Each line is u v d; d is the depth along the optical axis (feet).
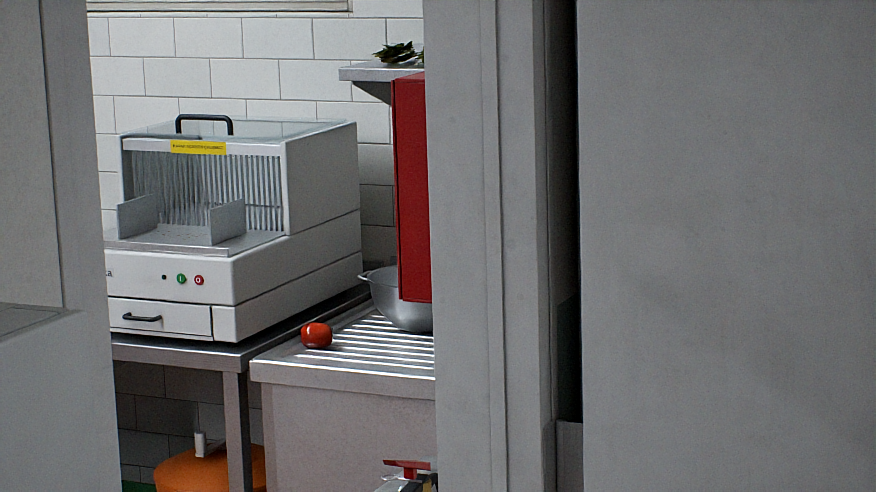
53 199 4.104
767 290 6.661
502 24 6.936
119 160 13.063
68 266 4.155
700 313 6.797
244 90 14.100
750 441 6.817
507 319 7.195
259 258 12.172
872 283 6.482
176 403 15.041
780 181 6.552
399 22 13.384
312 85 13.823
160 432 15.180
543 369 7.219
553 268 7.226
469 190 7.149
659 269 6.832
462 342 7.308
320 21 13.676
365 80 12.590
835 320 6.571
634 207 6.824
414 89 7.257
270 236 12.496
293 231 12.600
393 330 12.613
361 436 11.621
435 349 7.370
